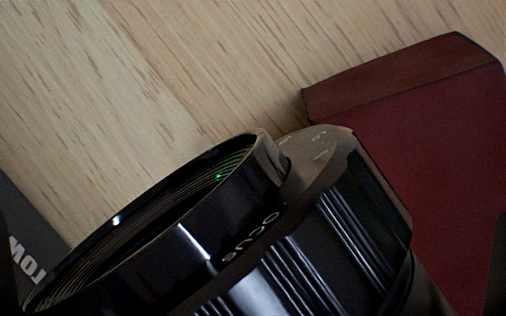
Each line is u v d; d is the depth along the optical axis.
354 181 0.092
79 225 0.266
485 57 0.201
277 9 0.244
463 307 0.213
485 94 0.197
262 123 0.254
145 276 0.088
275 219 0.086
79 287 0.112
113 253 0.119
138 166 0.260
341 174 0.091
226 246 0.089
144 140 0.257
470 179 0.203
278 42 0.247
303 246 0.084
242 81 0.251
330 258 0.085
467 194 0.204
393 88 0.205
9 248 0.109
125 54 0.250
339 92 0.223
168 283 0.088
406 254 0.094
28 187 0.263
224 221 0.091
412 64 0.222
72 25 0.248
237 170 0.094
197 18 0.246
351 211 0.090
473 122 0.199
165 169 0.260
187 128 0.256
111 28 0.248
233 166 0.115
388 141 0.201
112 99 0.254
